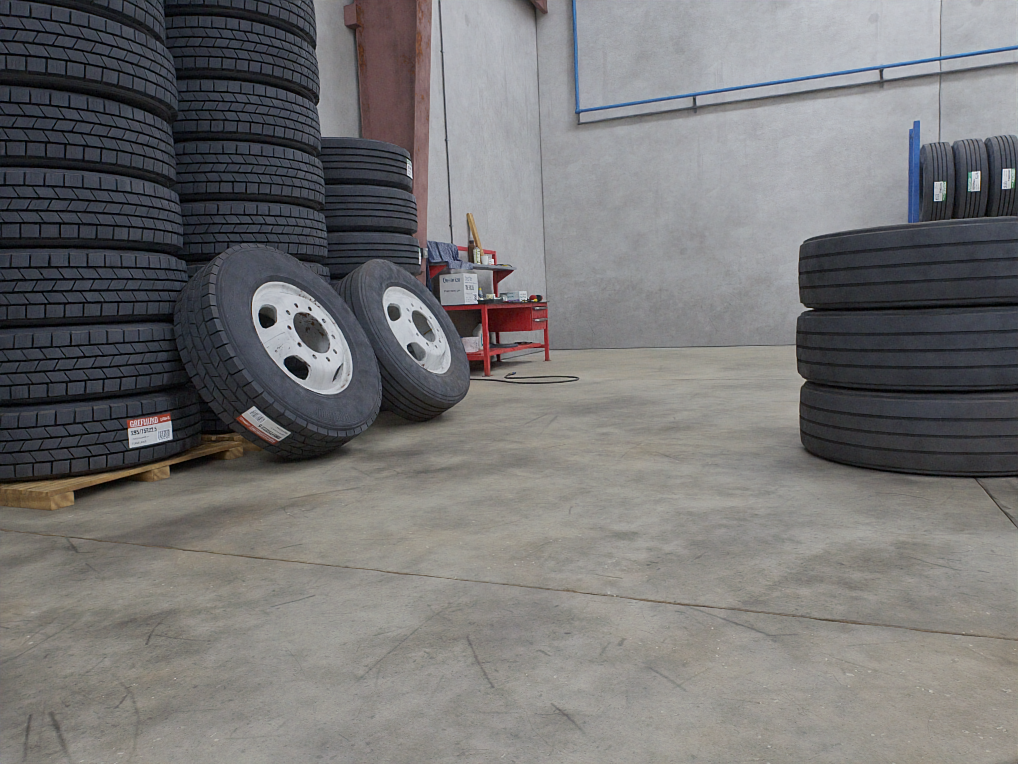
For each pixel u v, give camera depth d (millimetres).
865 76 8994
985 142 8094
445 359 4566
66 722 1232
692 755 1069
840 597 1600
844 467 2786
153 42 3036
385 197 4780
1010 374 2478
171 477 3137
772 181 9515
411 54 6236
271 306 3282
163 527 2378
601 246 10443
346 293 4100
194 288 3114
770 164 9502
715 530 2099
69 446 2839
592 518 2269
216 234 3667
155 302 3084
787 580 1708
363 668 1374
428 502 2543
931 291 2500
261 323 3797
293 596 1743
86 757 1130
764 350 8950
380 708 1233
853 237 2661
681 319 10140
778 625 1477
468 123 8422
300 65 3887
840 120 9148
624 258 10340
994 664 1288
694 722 1152
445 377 4360
